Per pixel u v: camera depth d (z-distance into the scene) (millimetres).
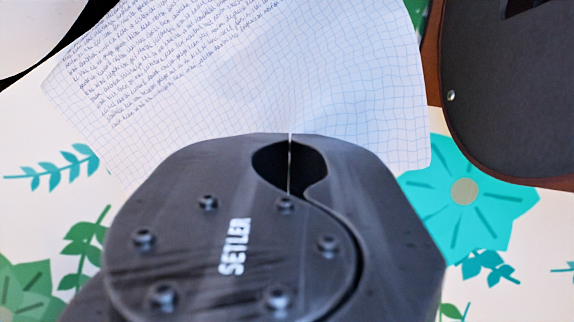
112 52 240
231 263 64
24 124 269
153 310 53
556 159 131
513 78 162
